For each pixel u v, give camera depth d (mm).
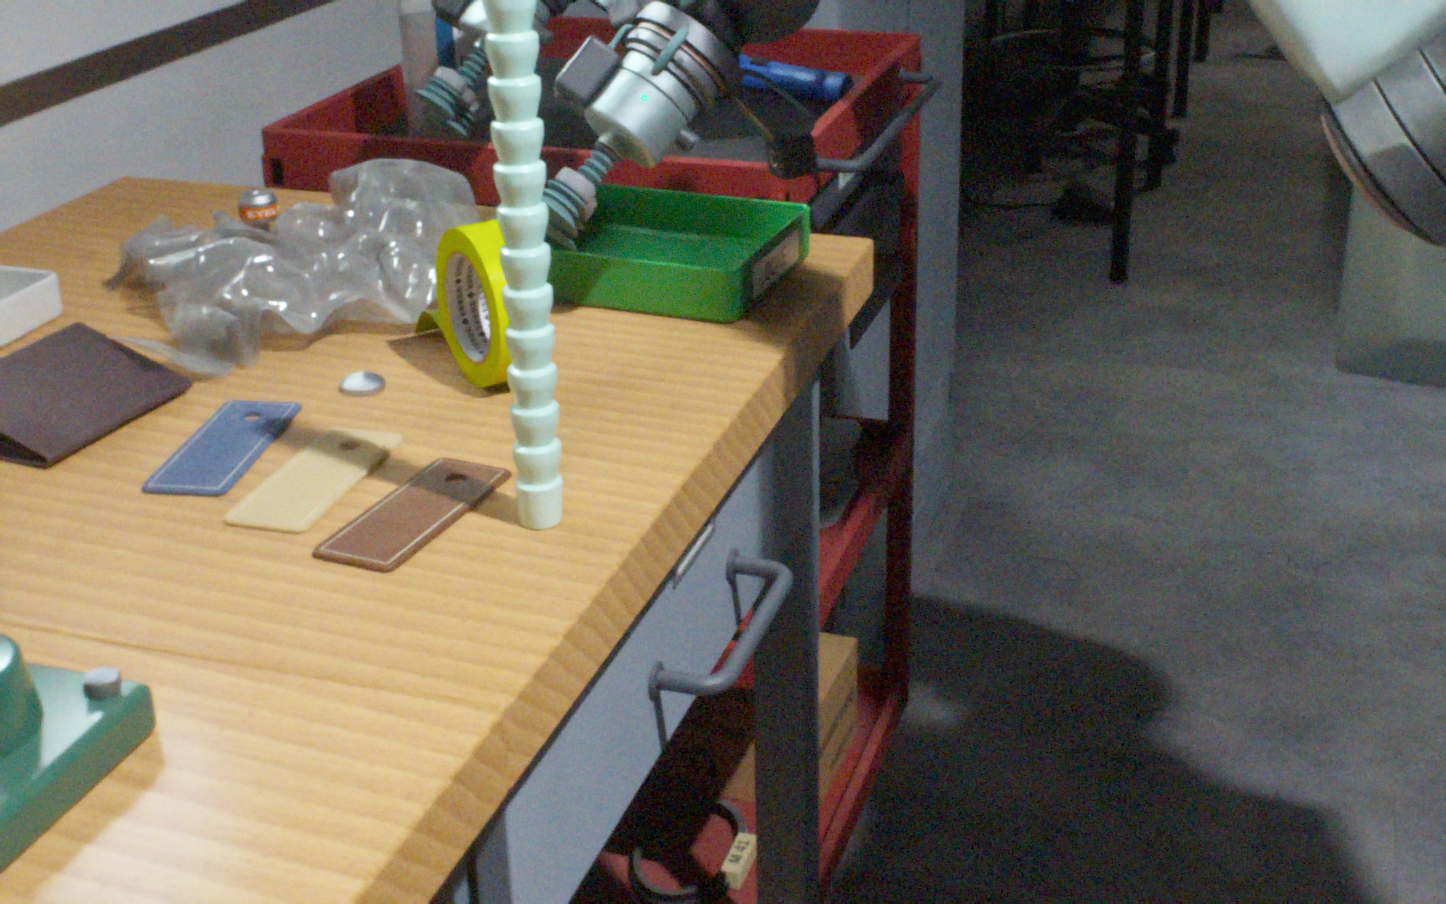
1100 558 2595
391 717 701
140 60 1528
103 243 1251
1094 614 2449
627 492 879
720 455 946
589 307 1118
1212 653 2352
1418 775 2099
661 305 1097
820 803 1838
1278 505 2740
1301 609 2453
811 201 1462
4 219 1387
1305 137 4661
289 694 717
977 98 4659
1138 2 3457
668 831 1804
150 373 994
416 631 760
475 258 967
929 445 2628
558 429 949
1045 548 2625
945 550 2625
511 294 802
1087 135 4713
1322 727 2192
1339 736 2174
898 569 1941
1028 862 1963
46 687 684
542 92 1726
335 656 743
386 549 822
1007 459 2905
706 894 1699
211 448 927
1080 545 2632
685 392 992
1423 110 702
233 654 746
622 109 998
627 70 1007
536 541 833
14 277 1121
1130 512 2726
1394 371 911
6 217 1389
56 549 834
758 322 1090
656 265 1089
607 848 1781
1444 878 1928
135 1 1437
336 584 799
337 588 796
